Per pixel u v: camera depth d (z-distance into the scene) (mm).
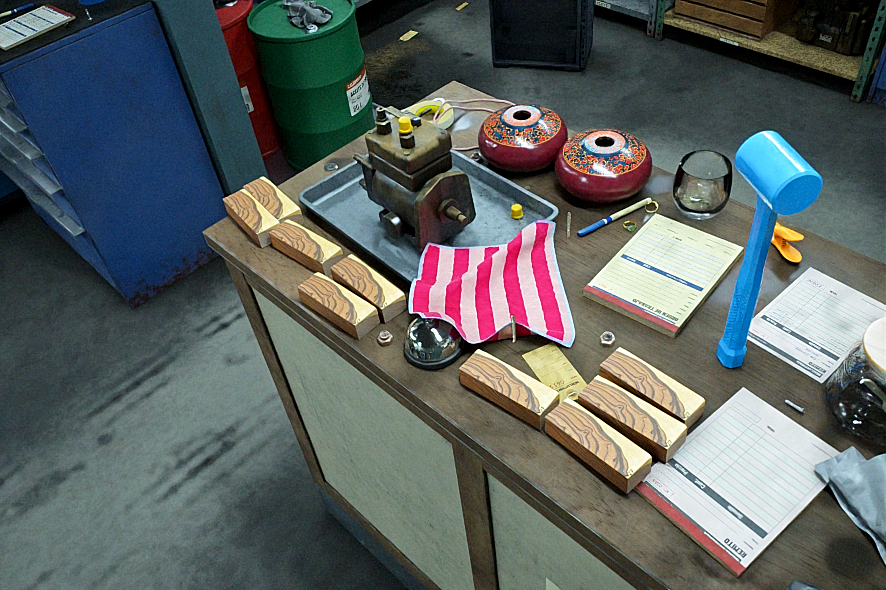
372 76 3570
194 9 2232
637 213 1253
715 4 3313
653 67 3393
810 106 3072
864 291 1088
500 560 1233
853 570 815
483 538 1211
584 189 1234
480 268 1150
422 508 1383
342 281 1173
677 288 1110
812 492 874
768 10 3189
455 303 1126
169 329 2523
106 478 2134
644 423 927
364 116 2969
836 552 830
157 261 2589
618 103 3217
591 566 985
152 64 2261
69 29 2084
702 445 930
